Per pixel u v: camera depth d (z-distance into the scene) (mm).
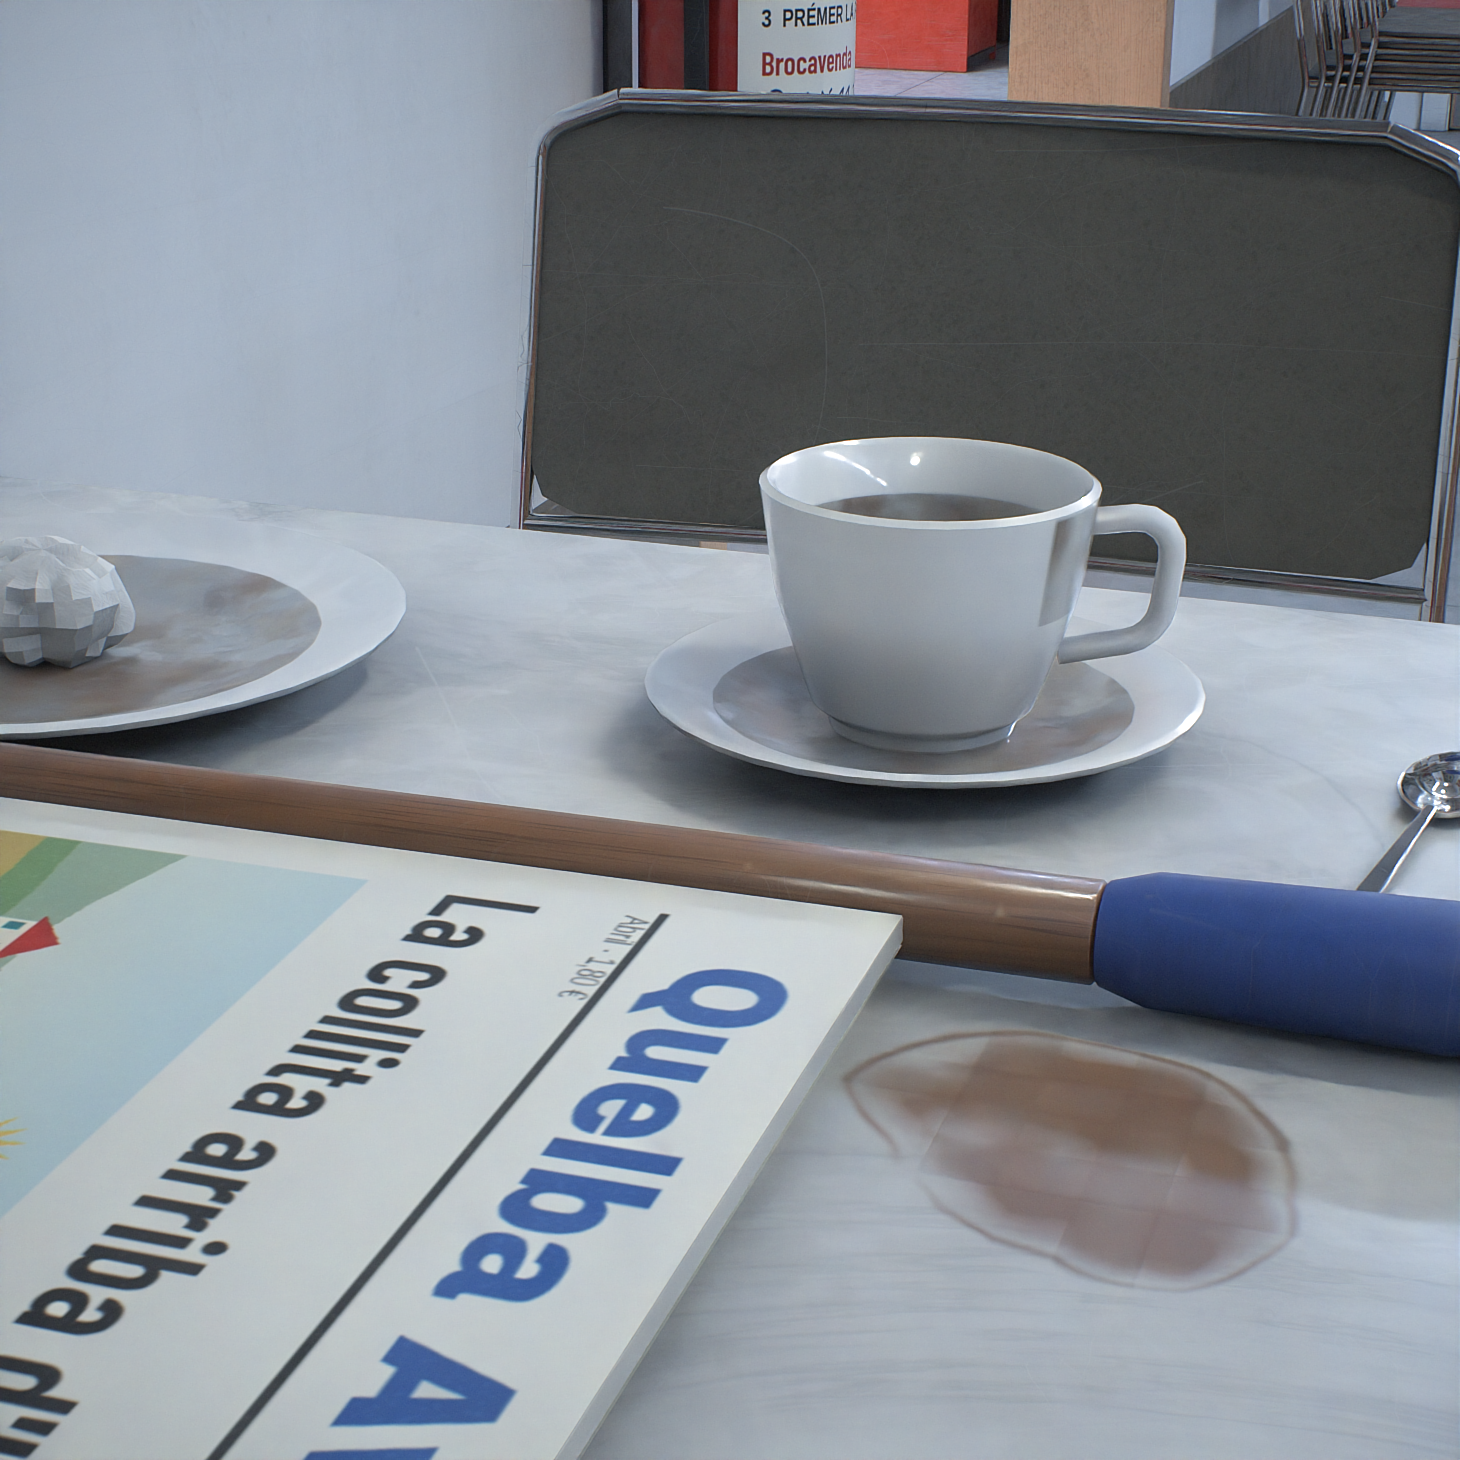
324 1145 482
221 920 568
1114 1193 495
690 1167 473
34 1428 406
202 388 1432
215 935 561
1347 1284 467
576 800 674
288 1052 514
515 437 1365
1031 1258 474
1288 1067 542
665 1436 424
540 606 821
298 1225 457
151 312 1374
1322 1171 504
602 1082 502
